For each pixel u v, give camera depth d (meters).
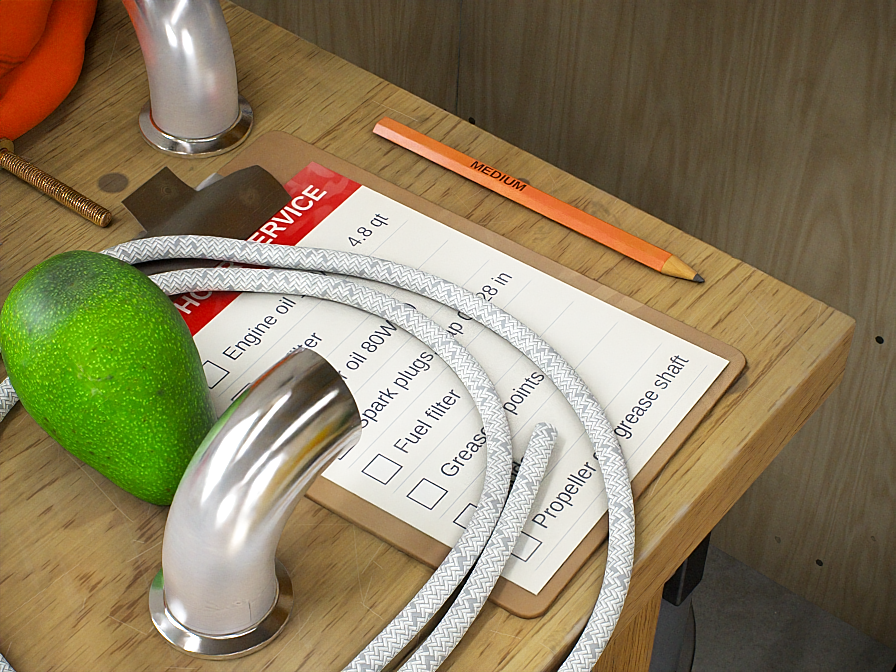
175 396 0.691
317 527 0.714
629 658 0.942
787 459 1.731
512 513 0.704
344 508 0.716
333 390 0.645
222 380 0.759
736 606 1.818
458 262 0.809
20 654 0.671
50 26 0.898
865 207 1.510
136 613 0.684
